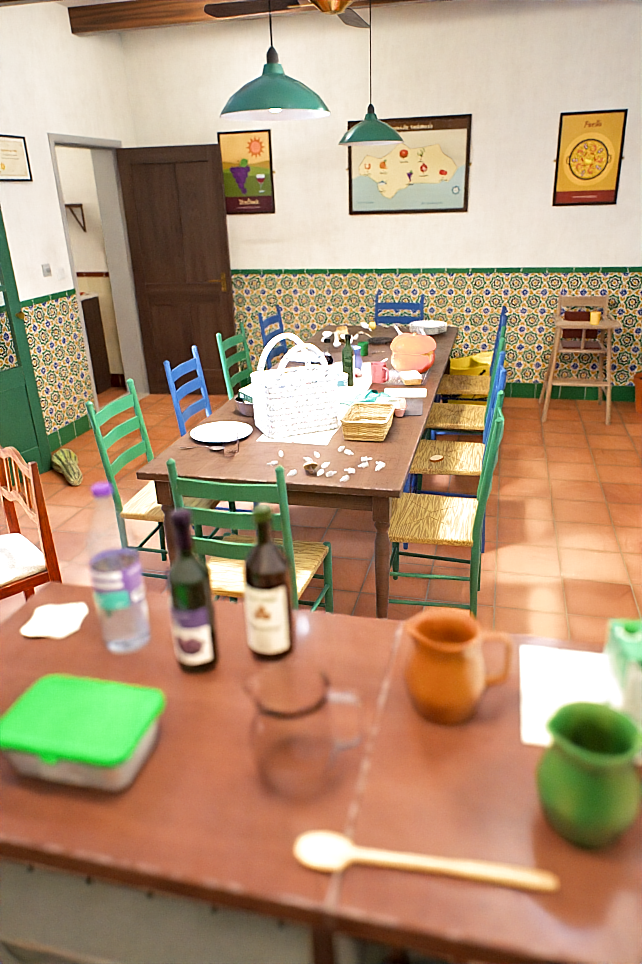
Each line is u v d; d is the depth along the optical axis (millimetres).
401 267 5705
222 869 856
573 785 837
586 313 5249
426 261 5639
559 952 751
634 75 4820
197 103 5586
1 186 4330
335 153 5484
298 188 5656
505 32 4902
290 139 5523
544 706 1104
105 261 6163
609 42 4781
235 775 994
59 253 4938
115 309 6137
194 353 3742
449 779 975
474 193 5356
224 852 878
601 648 1237
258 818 924
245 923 1086
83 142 5109
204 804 948
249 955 1041
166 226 5729
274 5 2992
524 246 5419
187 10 4665
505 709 1101
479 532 2594
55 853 892
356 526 3737
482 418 3968
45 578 2559
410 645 1263
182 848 886
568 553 3393
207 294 5889
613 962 740
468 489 4145
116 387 6627
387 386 3551
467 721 1079
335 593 3124
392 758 1014
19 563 2541
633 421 5215
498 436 2431
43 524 2494
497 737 1046
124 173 5599
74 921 1098
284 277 5963
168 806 947
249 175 5700
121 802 956
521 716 1086
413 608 2993
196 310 5974
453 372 5217
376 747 1035
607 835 841
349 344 3496
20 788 984
